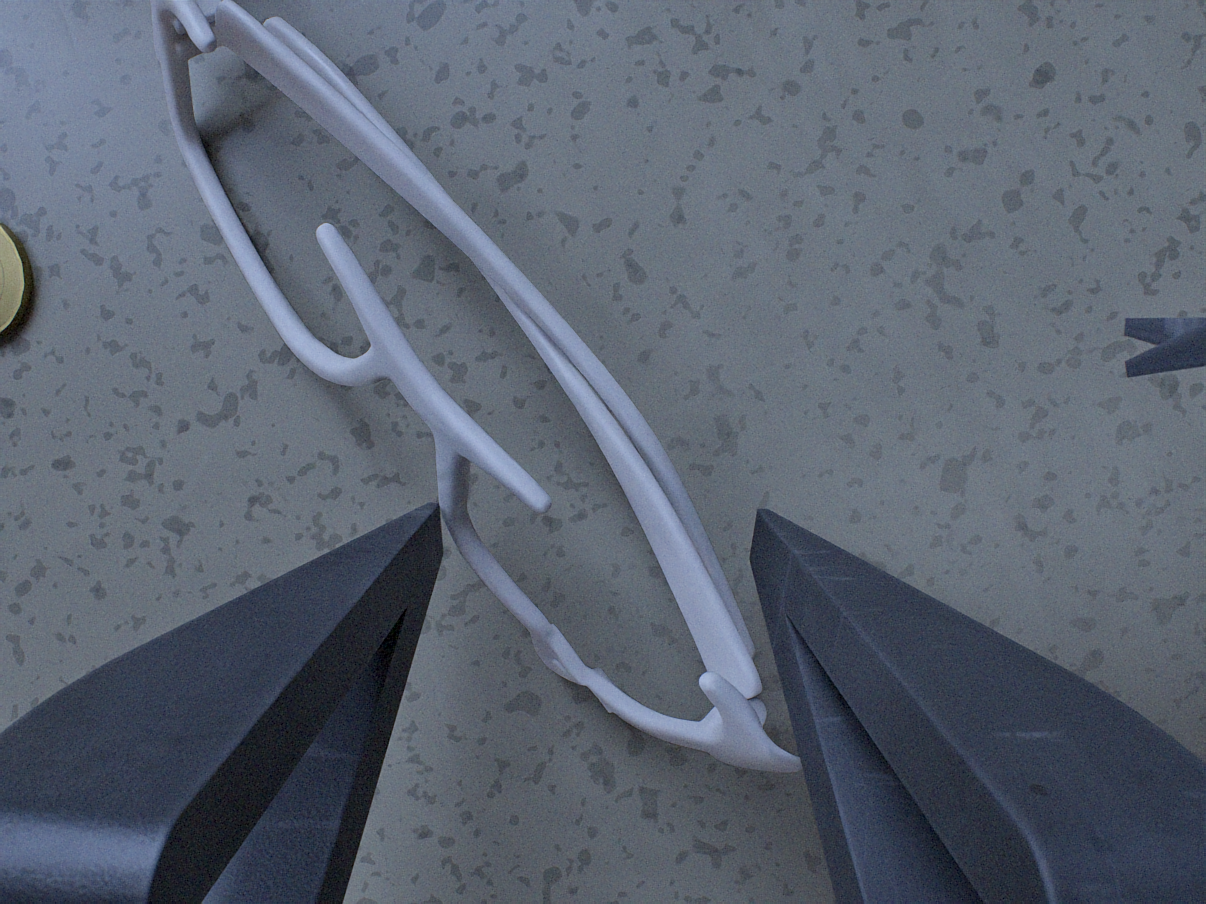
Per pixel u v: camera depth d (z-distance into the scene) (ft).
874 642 0.303
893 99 0.457
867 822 0.334
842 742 0.356
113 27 0.465
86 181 0.475
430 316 0.477
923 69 0.455
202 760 0.230
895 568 0.484
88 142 0.472
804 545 0.389
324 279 0.476
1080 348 0.468
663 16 0.456
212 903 0.310
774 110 0.459
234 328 0.481
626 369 0.477
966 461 0.476
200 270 0.478
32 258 0.480
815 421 0.476
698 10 0.455
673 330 0.473
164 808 0.212
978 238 0.463
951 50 0.453
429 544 0.424
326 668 0.301
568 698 0.498
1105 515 0.477
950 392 0.472
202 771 0.226
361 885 0.514
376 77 0.464
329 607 0.320
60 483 0.494
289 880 0.316
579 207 0.468
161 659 0.277
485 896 0.513
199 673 0.271
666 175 0.465
